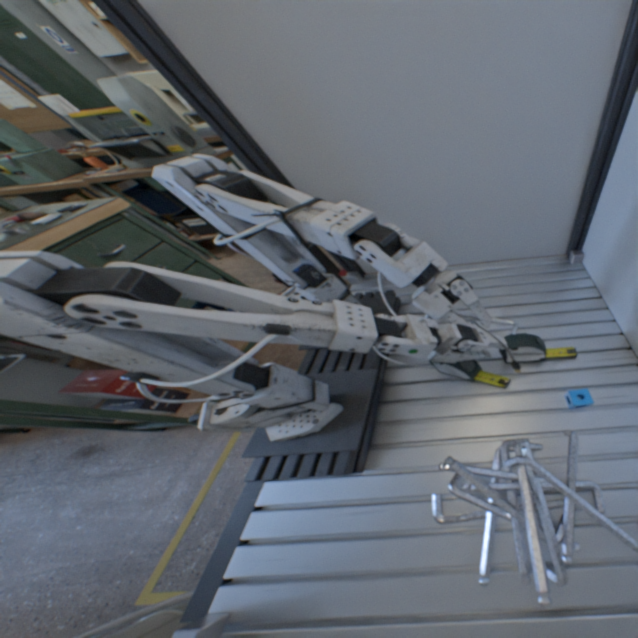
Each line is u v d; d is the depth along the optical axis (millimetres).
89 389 922
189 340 170
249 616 233
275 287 1979
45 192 1824
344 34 256
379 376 377
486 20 253
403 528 266
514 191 423
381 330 200
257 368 216
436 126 332
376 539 262
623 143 336
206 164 184
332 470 280
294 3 237
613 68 292
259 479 279
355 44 262
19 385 963
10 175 1655
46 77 2365
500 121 332
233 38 254
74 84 2419
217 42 255
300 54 266
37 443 1258
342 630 222
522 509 260
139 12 231
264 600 239
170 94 1808
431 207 441
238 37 253
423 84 294
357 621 230
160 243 1070
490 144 356
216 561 263
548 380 365
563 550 226
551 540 219
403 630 219
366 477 301
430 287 239
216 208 191
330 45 262
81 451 1210
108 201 910
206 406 244
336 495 291
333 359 375
